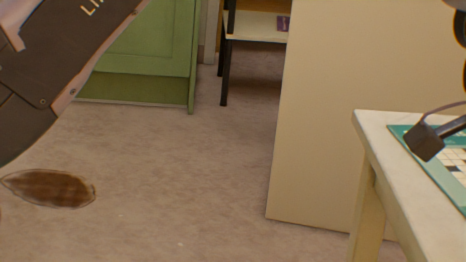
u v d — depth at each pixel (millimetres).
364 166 1140
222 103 2995
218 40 3571
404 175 949
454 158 999
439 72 1969
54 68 455
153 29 2753
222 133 2767
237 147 2672
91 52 462
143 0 466
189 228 2160
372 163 1009
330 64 2017
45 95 459
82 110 2838
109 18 460
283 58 3603
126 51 2784
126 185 2352
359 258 1176
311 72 2036
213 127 2808
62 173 2383
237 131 2795
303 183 2175
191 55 2864
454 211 876
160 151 2587
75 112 2816
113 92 2911
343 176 2142
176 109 2929
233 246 2096
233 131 2792
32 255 1973
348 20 1960
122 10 461
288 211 2222
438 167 969
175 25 2742
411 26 1936
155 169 2465
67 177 2363
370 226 1152
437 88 1987
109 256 2000
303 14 1977
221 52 3253
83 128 2697
